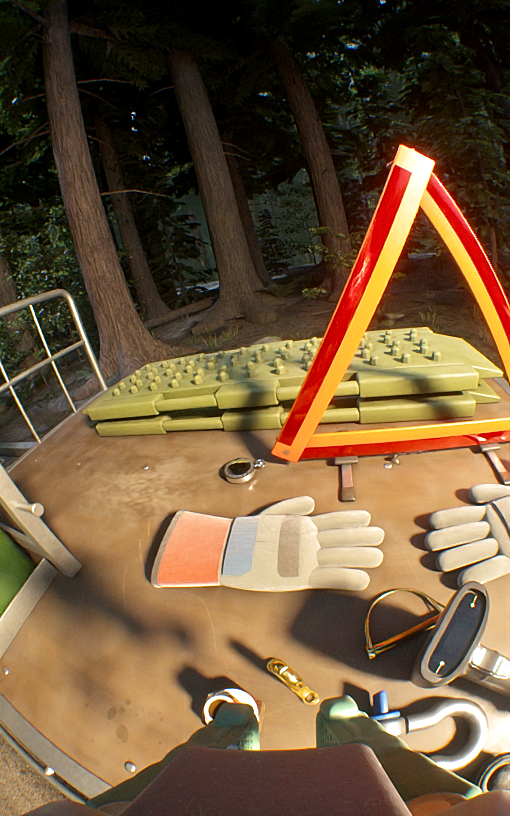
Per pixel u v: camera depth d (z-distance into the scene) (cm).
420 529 28.0
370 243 25.1
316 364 33.7
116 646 23.1
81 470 57.0
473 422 32.7
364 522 29.8
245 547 28.8
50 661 20.8
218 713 8.3
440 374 40.5
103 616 26.6
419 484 33.7
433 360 45.1
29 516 27.5
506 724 7.4
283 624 23.3
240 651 21.6
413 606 20.9
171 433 62.1
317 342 65.4
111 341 318.1
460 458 34.9
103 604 28.1
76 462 60.7
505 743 5.9
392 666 16.8
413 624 19.4
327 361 33.2
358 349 57.4
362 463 40.3
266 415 52.8
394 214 22.7
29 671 19.2
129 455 58.0
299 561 26.4
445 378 40.2
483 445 33.7
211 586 28.8
